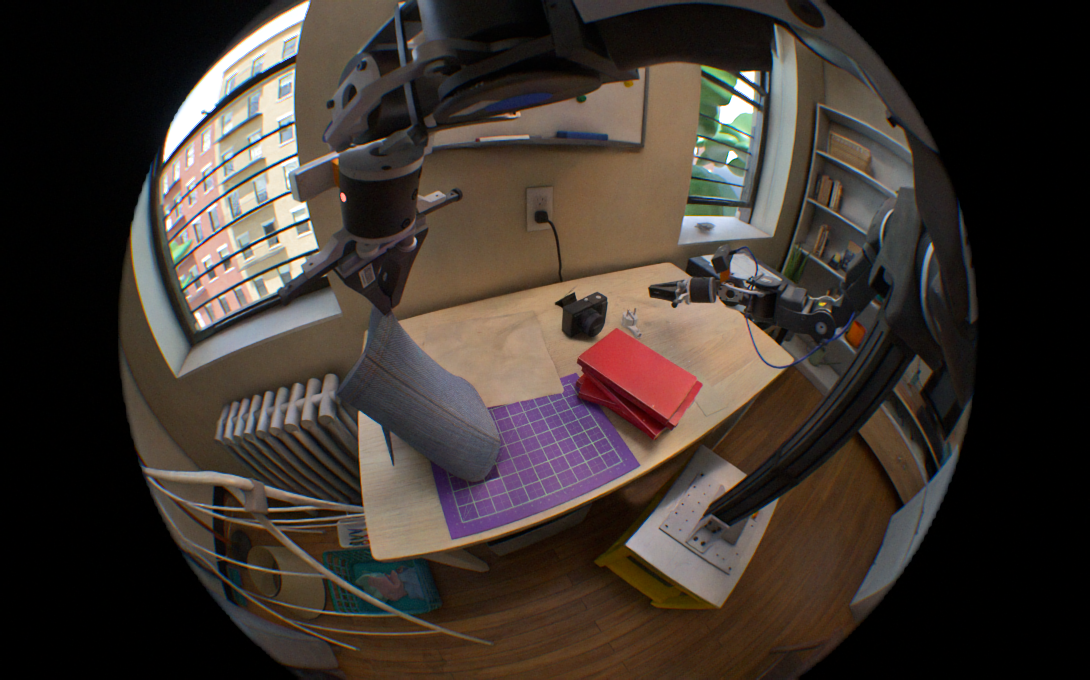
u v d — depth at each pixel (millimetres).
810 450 263
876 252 202
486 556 810
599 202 742
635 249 899
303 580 454
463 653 468
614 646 509
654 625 560
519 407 491
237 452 459
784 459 304
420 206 201
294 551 149
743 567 396
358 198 131
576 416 477
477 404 393
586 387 485
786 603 435
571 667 444
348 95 87
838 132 792
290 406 541
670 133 675
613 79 78
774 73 718
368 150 129
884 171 571
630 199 774
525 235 718
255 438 463
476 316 698
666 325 682
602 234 812
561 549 846
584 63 56
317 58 227
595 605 659
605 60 54
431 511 336
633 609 630
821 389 1334
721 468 630
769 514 491
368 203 135
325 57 237
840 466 887
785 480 306
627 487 1043
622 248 875
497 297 764
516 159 586
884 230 157
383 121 95
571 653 497
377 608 541
